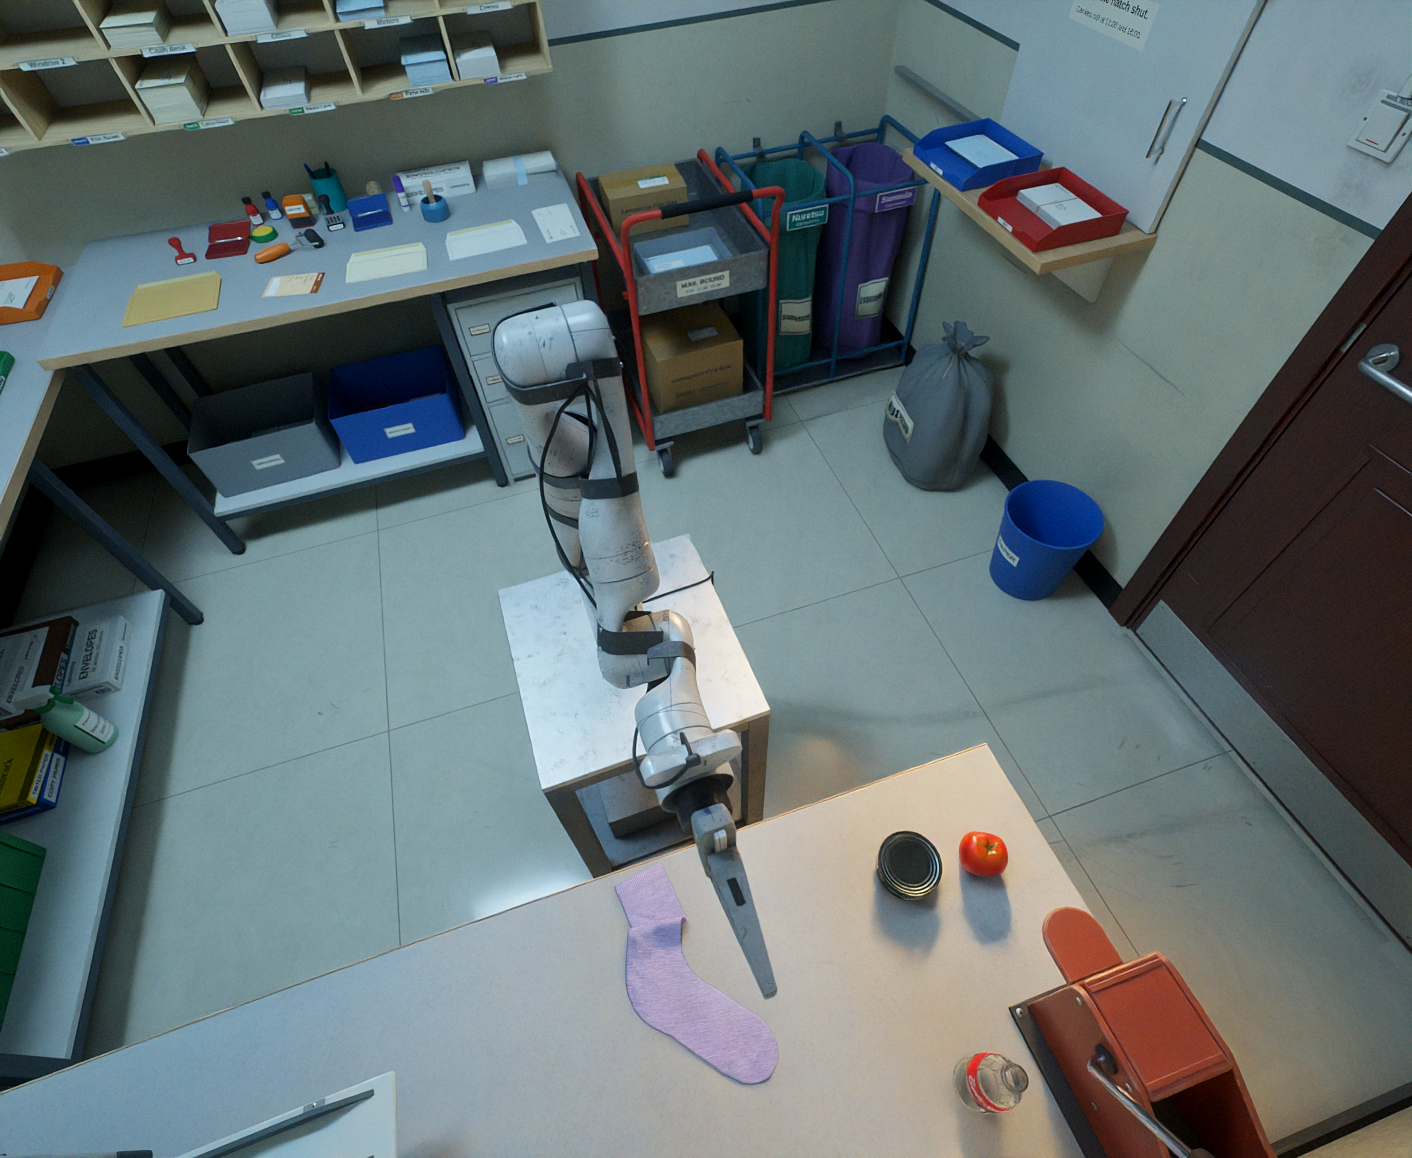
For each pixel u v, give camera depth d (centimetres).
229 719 209.7
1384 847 158.8
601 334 65.7
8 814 170.5
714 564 237.2
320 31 180.2
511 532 250.0
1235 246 153.4
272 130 211.6
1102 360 196.1
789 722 201.3
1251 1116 71.6
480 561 242.5
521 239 207.1
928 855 98.7
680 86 236.2
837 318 267.8
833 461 264.4
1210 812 181.1
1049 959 93.1
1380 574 143.3
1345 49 127.2
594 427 84.3
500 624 226.2
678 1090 86.3
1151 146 158.9
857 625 220.0
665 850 161.0
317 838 186.9
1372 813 158.8
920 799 106.6
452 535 250.4
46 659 196.8
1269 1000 156.6
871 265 264.5
